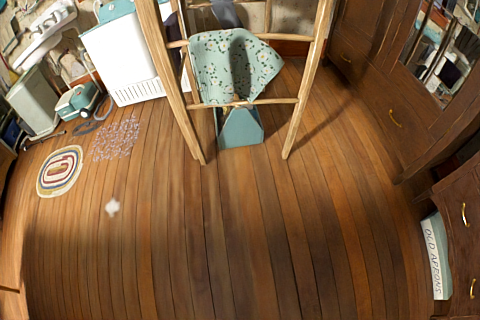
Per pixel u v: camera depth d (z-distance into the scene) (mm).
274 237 680
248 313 522
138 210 736
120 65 810
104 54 713
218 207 750
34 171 838
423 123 524
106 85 893
